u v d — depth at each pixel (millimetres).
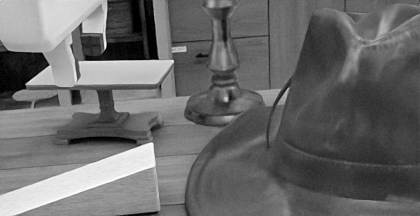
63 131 628
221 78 661
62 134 630
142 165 482
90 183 485
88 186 481
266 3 2534
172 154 596
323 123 442
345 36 427
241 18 2555
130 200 486
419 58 418
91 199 482
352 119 428
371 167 432
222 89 662
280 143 494
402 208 428
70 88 592
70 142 637
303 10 2557
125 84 581
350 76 419
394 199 434
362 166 434
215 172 546
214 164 558
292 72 2676
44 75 620
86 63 649
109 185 478
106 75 608
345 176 442
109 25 2628
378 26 453
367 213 431
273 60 2646
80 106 731
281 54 2636
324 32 465
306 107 461
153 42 3060
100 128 629
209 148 574
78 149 620
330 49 460
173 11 2524
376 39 414
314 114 449
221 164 559
